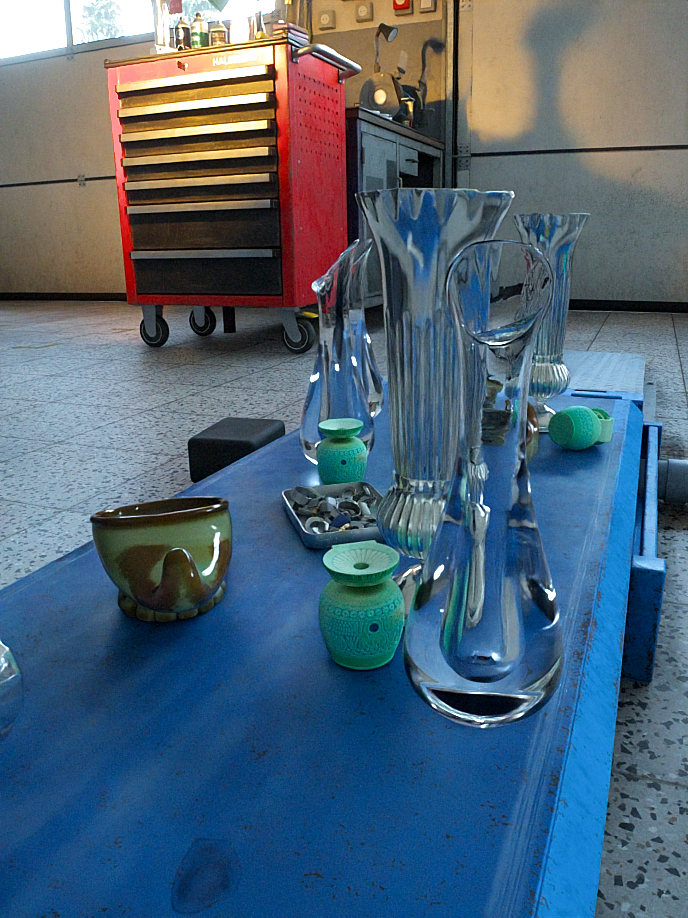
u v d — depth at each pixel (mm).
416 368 451
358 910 282
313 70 2381
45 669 448
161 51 2414
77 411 1740
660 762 549
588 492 743
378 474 811
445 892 289
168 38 2602
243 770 360
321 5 3949
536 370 956
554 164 3685
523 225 909
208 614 514
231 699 418
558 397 1179
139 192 2535
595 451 883
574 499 725
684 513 1044
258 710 407
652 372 2114
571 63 3525
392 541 488
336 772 358
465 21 3649
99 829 323
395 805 336
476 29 3641
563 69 3546
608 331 3019
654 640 634
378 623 428
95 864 304
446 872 299
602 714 420
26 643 478
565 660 450
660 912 423
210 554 499
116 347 2786
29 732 389
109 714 405
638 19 3364
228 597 538
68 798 342
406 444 472
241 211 2410
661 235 3590
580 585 547
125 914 280
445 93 3780
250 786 350
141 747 378
